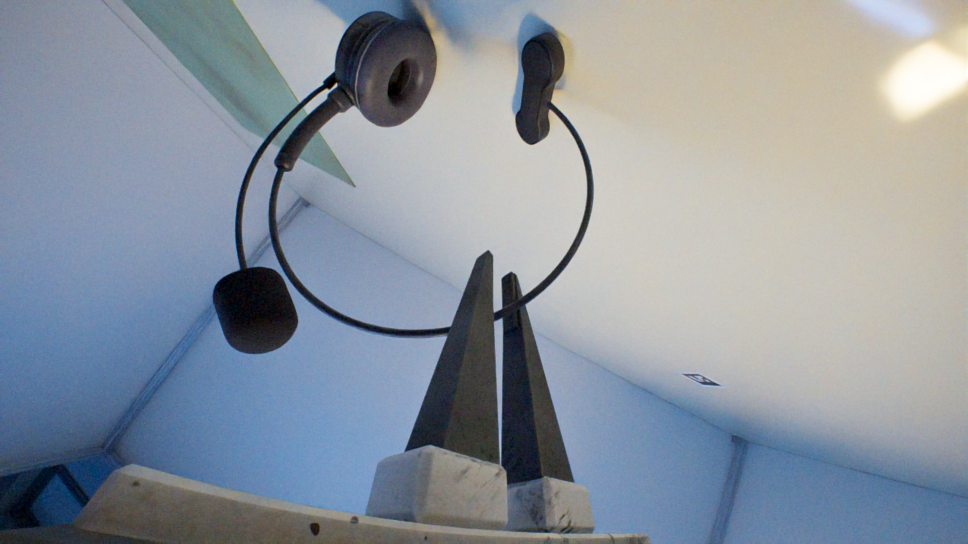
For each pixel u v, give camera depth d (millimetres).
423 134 252
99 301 497
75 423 523
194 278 677
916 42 65
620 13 104
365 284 816
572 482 71
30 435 450
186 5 239
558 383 740
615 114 145
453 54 162
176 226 585
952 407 173
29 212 359
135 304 565
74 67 341
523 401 82
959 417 177
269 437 653
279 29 213
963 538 271
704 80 109
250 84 330
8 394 402
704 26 93
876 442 294
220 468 616
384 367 736
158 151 492
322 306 104
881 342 166
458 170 276
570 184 213
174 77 461
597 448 683
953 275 107
